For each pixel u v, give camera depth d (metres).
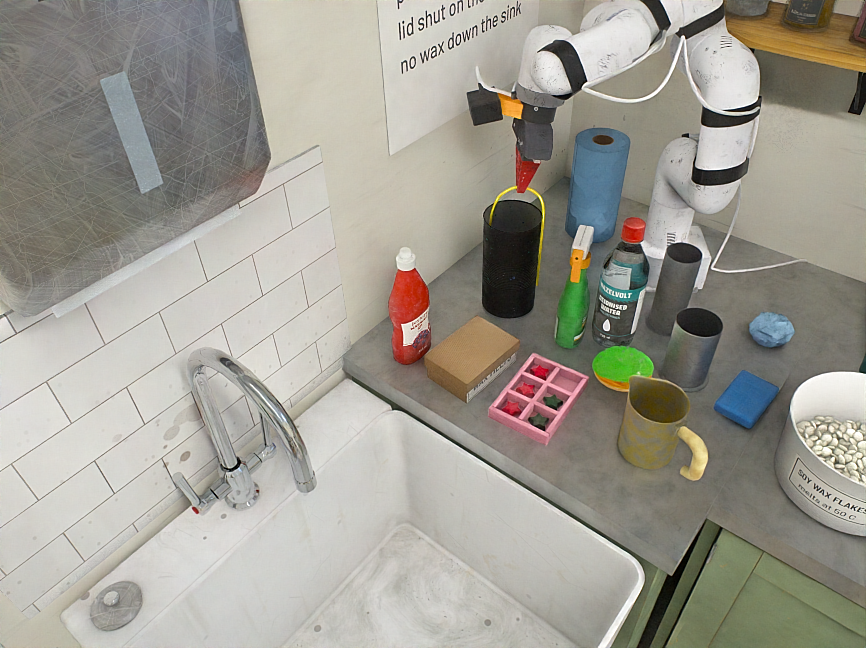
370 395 1.199
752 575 1.030
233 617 1.045
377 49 0.979
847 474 0.958
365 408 1.178
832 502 0.906
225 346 0.978
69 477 0.859
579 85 0.965
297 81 0.890
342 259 1.116
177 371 0.926
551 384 1.123
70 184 0.578
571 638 1.175
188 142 0.650
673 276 1.150
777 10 1.128
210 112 0.655
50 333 0.756
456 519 1.226
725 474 1.011
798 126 1.245
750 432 1.066
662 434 0.962
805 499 0.943
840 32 1.050
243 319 0.983
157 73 0.597
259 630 1.114
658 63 1.348
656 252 1.285
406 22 0.995
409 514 1.336
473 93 1.074
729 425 1.077
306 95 0.911
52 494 0.849
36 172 0.552
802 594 0.971
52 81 0.533
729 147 1.029
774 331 1.181
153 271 0.828
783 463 0.973
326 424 1.155
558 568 1.090
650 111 1.414
